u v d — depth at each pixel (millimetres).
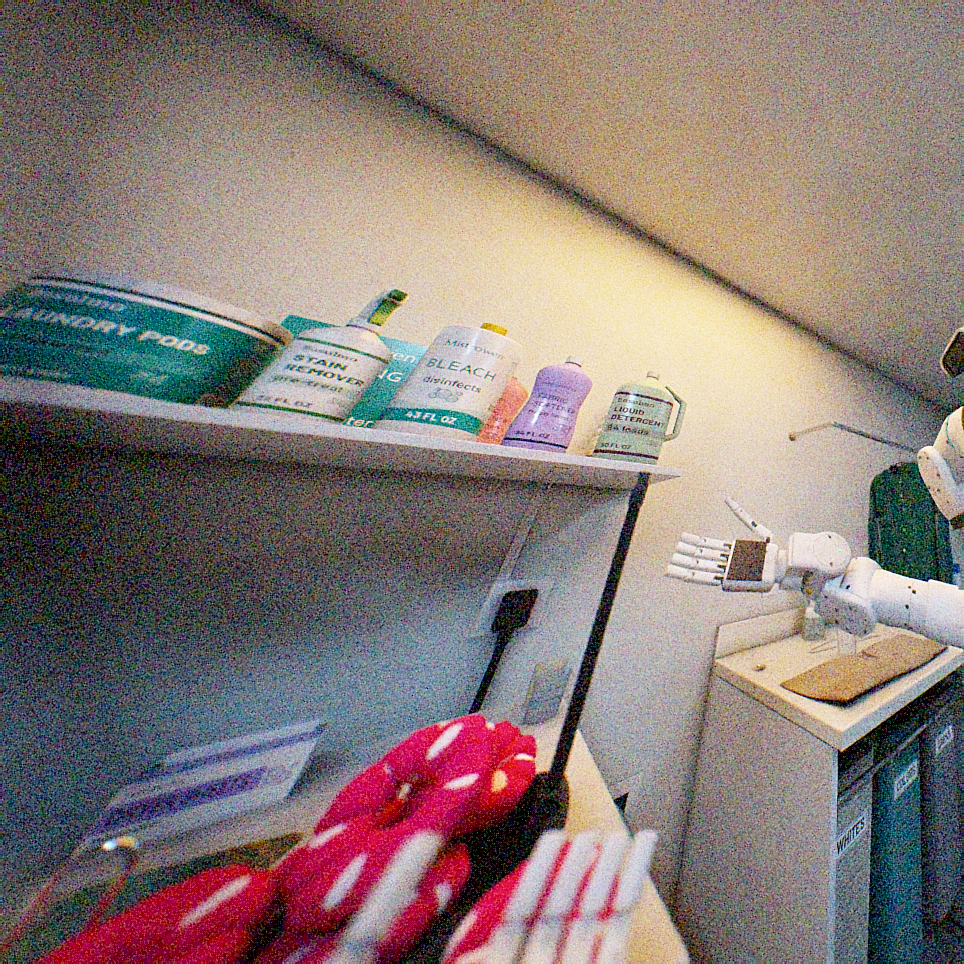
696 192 1106
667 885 809
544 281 971
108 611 464
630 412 762
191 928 214
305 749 420
